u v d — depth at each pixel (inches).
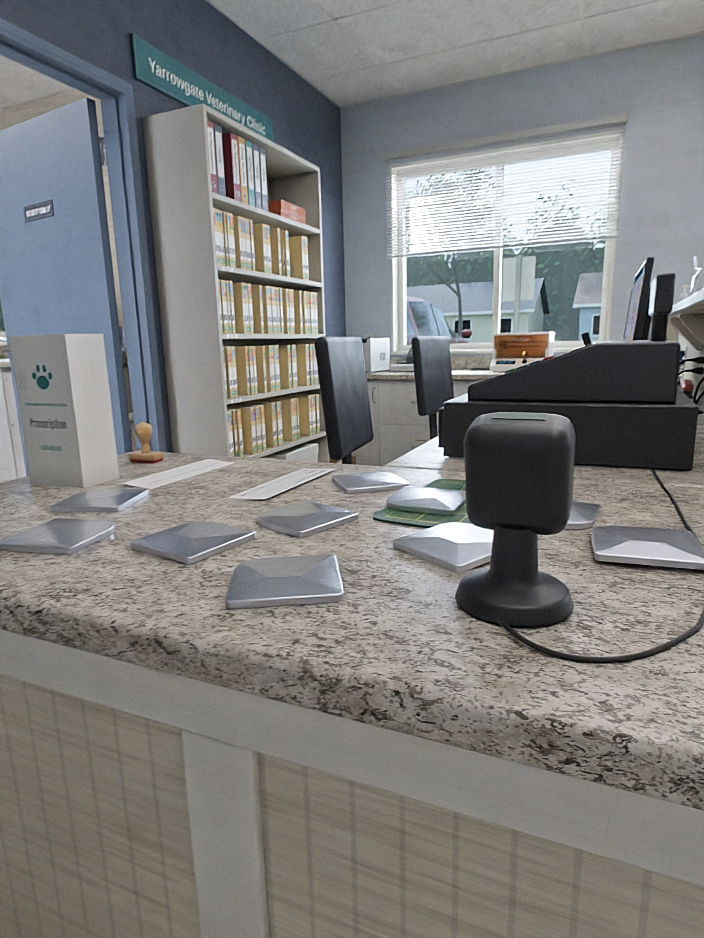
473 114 157.14
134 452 45.52
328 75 150.44
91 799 24.25
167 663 18.22
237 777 19.88
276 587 20.24
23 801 26.37
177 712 20.38
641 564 22.00
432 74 151.44
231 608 19.53
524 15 124.83
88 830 24.79
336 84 155.88
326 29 128.33
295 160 126.42
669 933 15.20
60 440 37.18
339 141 172.15
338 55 140.09
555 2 120.29
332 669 15.89
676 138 140.21
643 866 14.62
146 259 105.52
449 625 18.05
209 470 41.46
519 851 16.51
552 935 16.63
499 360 153.43
